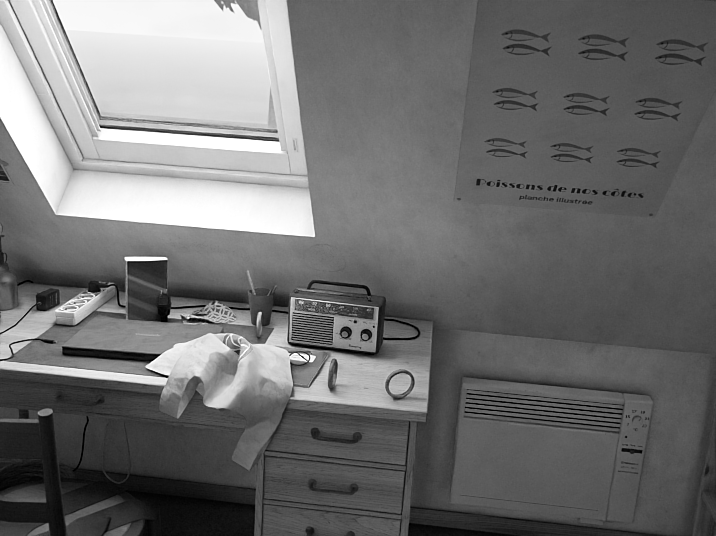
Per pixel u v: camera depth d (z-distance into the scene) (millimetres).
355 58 1670
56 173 2282
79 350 2049
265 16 1840
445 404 2654
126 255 2443
